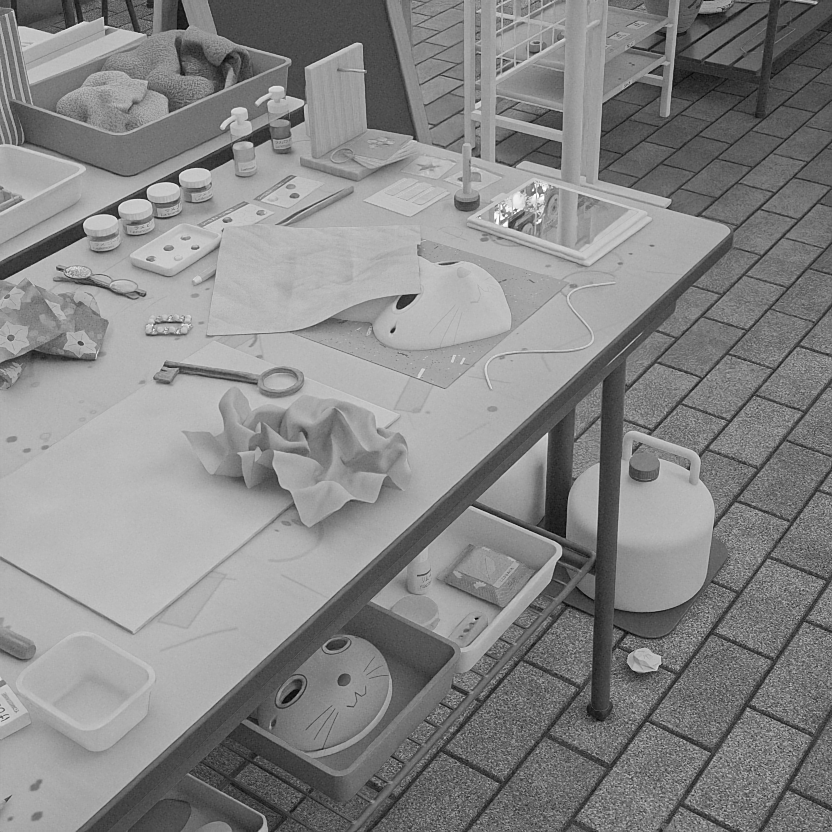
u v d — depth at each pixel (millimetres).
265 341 1276
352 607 1066
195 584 996
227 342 1277
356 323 1297
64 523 1054
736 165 3198
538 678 1848
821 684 1825
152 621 964
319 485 1055
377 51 2209
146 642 947
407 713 1356
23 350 1221
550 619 1944
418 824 1653
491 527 1627
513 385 1202
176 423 1162
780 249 2846
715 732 1760
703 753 1732
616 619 1932
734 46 3523
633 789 1688
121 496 1080
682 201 3047
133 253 1407
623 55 3394
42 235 1473
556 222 1440
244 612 969
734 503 2151
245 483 1089
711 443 2290
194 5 1882
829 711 1788
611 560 1604
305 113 1661
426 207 1502
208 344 1268
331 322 1300
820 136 3322
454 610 1558
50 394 1212
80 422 1174
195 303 1340
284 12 2032
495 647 1900
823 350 2515
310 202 1522
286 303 1331
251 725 1347
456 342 1260
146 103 1651
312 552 1022
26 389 1220
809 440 2284
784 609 1947
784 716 1780
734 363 2488
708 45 3535
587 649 1892
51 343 1244
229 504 1067
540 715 1793
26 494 1086
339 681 1397
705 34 3616
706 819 1650
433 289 1275
